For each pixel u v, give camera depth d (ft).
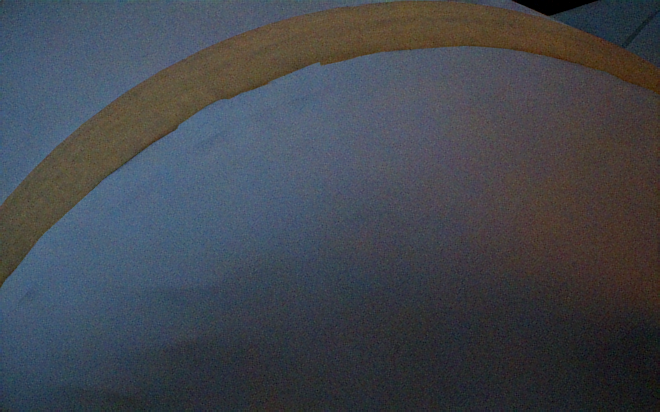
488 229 0.381
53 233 0.378
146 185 0.375
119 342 0.371
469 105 0.385
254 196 0.373
